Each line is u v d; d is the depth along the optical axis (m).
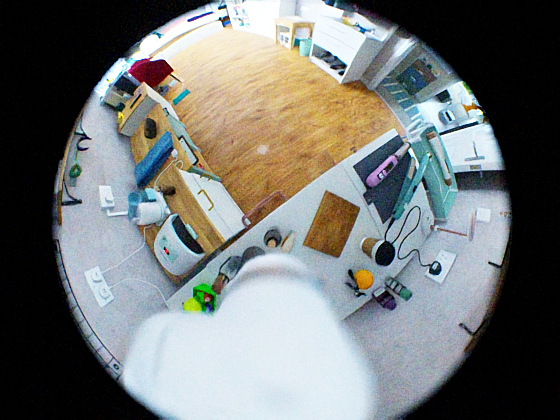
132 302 0.247
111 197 0.295
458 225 0.241
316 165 1.058
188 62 0.735
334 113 0.985
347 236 0.348
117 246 0.297
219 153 1.023
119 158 0.409
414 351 0.124
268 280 0.071
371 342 0.257
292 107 0.974
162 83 0.773
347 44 0.358
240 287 0.070
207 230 0.469
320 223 0.341
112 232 0.291
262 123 0.995
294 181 1.074
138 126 0.506
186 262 0.411
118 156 0.399
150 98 0.406
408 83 0.695
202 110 0.942
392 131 0.314
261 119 0.988
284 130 1.010
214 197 0.692
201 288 0.329
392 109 0.950
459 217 0.249
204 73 0.834
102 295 0.120
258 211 1.101
